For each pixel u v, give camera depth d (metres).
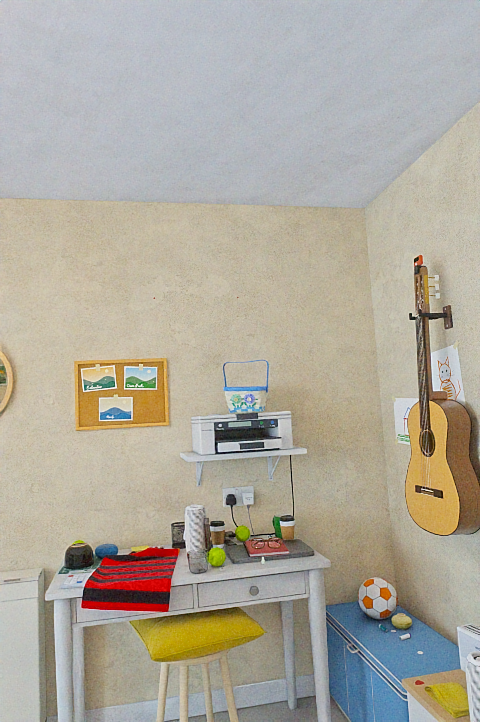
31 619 2.061
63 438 2.320
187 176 2.279
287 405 2.542
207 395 2.470
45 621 2.219
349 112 1.857
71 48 1.463
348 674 2.135
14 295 2.348
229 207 2.601
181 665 1.853
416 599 2.359
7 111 1.737
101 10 1.334
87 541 2.290
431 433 1.942
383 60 1.588
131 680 2.260
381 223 2.570
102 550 2.138
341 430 2.582
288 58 1.556
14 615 2.051
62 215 2.432
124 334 2.426
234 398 2.271
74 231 2.435
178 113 1.806
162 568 1.951
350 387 2.618
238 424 2.161
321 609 1.938
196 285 2.521
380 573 2.537
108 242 2.460
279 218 2.647
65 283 2.399
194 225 2.554
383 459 2.608
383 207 2.544
